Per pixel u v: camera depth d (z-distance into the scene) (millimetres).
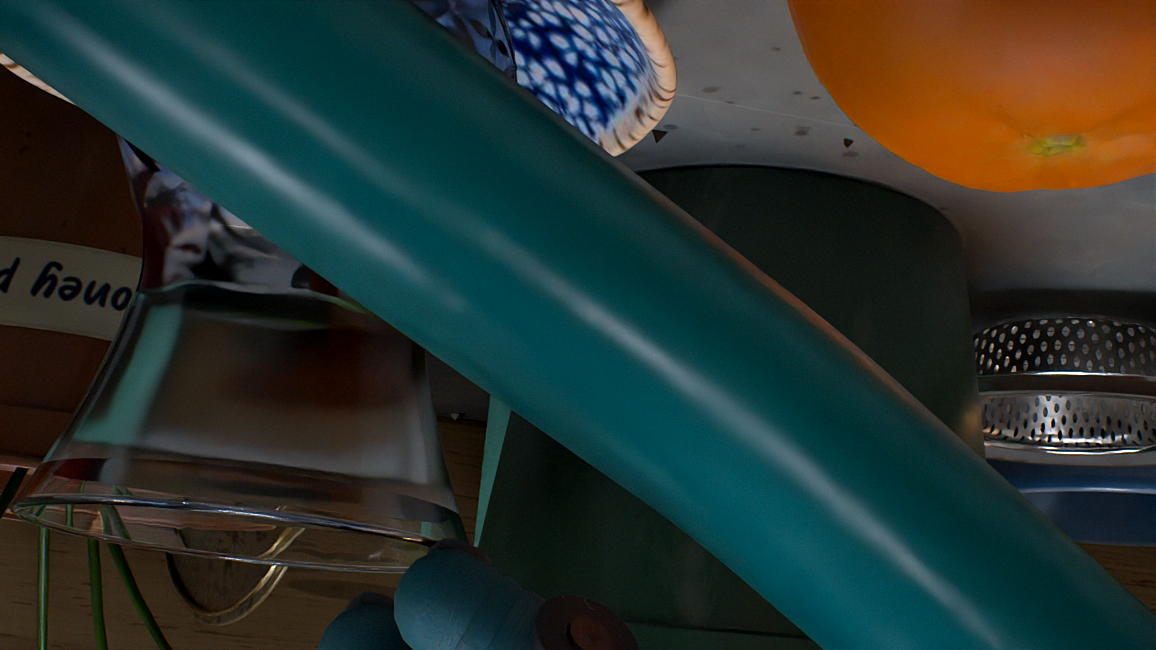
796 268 323
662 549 303
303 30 118
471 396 587
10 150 300
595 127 265
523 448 337
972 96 164
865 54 170
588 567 308
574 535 313
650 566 303
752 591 297
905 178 333
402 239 119
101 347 291
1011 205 342
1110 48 157
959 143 175
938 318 336
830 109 301
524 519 326
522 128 121
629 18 217
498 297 119
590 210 120
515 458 340
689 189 334
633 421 119
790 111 304
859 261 327
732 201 330
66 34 120
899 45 165
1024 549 120
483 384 125
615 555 306
